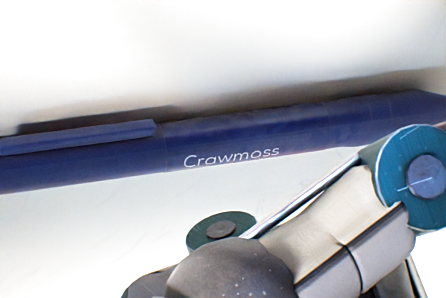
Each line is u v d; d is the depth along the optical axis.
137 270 0.299
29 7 0.216
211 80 0.249
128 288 0.187
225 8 0.233
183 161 0.247
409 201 0.151
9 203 0.260
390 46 0.259
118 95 0.243
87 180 0.243
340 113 0.258
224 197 0.285
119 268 0.296
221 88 0.252
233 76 0.250
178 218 0.286
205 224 0.194
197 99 0.252
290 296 0.142
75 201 0.268
